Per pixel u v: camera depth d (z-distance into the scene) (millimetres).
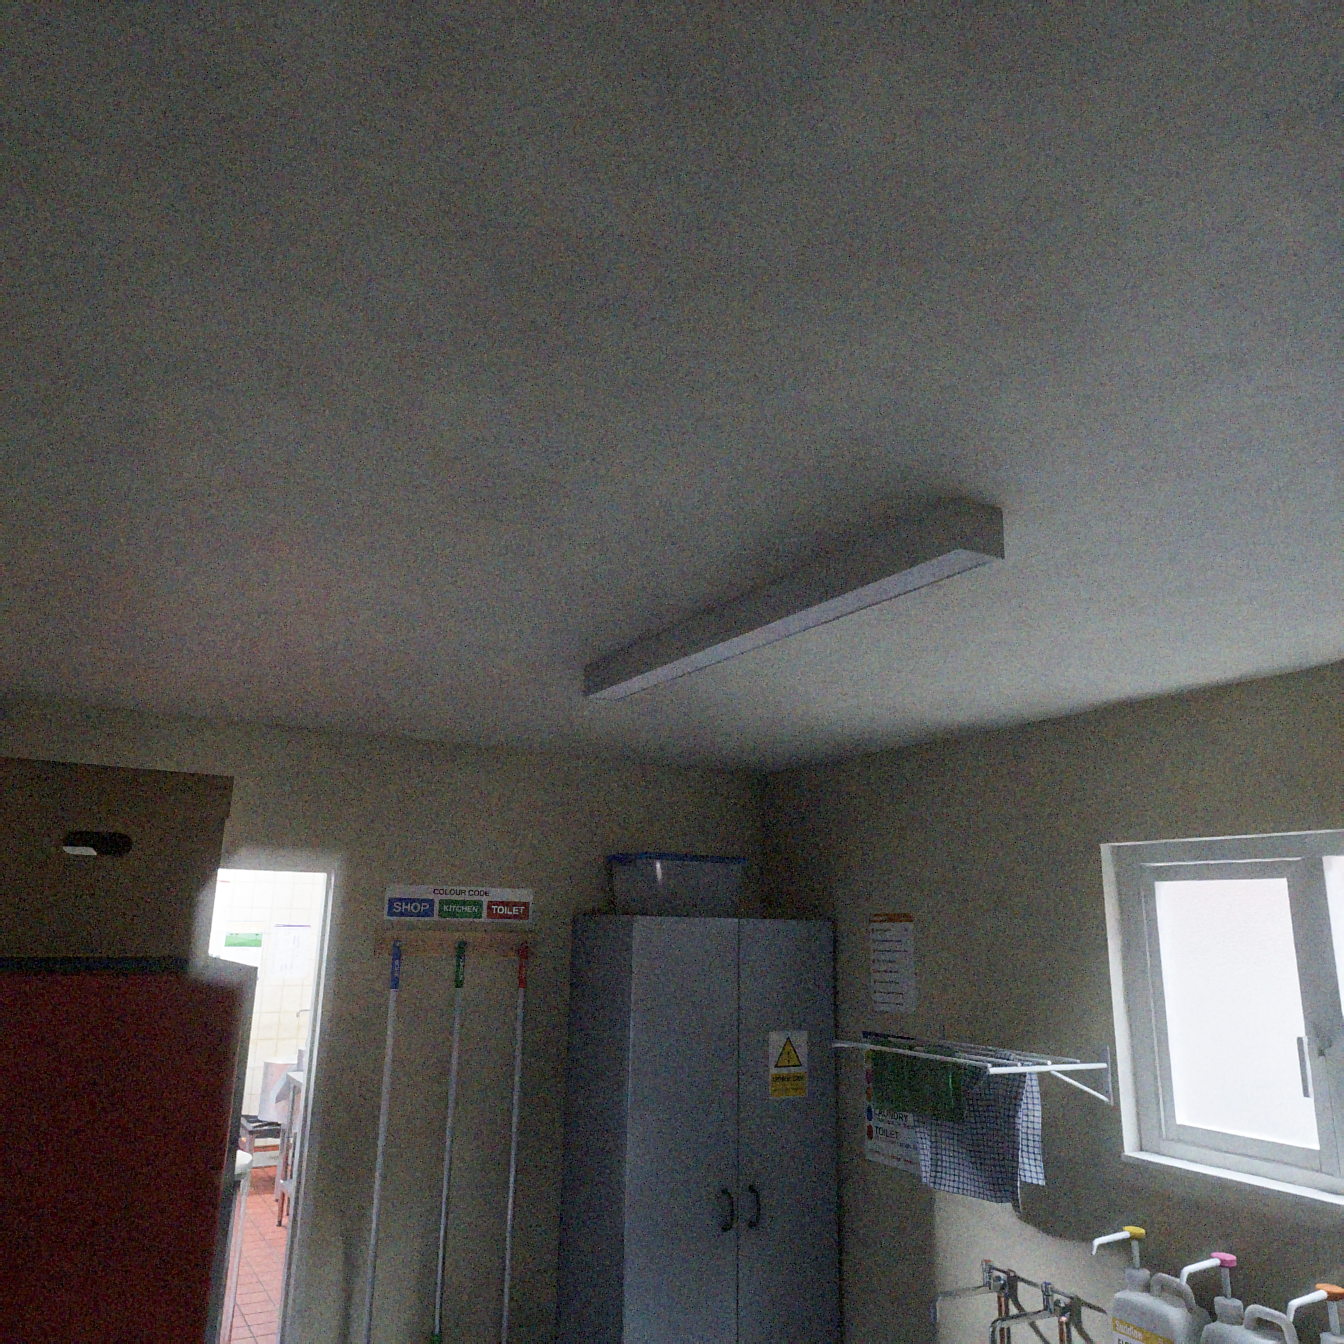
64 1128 619
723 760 3906
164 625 2268
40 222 961
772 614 1873
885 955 3471
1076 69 766
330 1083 3249
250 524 1677
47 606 2149
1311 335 1093
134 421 1339
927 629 2167
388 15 733
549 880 3712
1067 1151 2788
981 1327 2953
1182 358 1139
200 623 2246
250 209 935
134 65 783
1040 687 2647
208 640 2382
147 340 1151
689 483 1483
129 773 1483
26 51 774
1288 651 2270
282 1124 7601
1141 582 1853
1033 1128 2674
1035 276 1003
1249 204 902
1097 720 2883
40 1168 610
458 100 806
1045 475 1432
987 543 1518
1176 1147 2598
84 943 1421
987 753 3209
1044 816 2993
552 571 1864
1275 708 2467
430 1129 3362
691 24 734
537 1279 3429
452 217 938
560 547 1745
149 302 1080
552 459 1417
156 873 1481
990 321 1077
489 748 3702
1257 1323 2327
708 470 1439
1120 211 912
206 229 964
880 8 718
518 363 1177
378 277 1027
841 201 906
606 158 862
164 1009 654
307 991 8923
